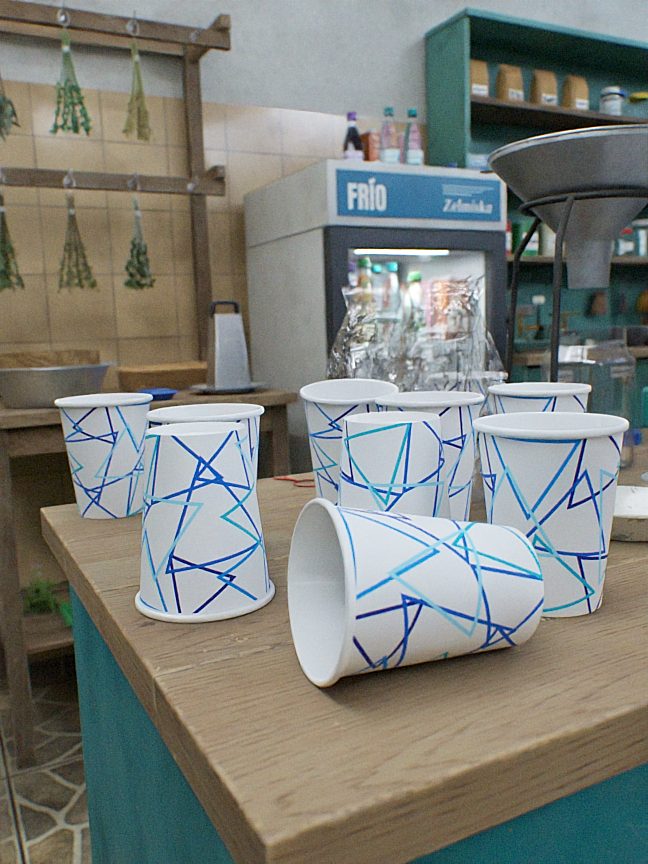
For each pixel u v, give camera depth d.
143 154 2.388
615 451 0.430
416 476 0.472
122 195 2.372
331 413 0.663
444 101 2.721
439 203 2.148
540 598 0.380
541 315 3.168
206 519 0.453
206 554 0.454
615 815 0.385
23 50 2.201
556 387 0.720
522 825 0.355
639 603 0.460
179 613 0.456
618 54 3.013
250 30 2.501
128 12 2.321
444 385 0.847
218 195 2.276
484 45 2.864
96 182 2.103
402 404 0.597
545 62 3.034
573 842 0.373
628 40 2.907
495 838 0.348
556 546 0.431
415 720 0.334
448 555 0.364
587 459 0.420
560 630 0.424
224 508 0.457
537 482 0.425
